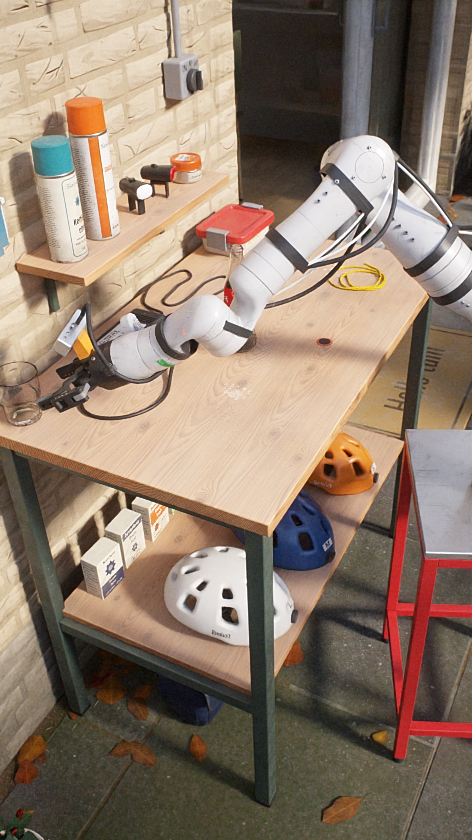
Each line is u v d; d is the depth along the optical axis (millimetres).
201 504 1213
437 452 1584
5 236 1281
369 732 1842
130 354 1232
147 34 1575
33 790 1759
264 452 1301
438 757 1788
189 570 1638
